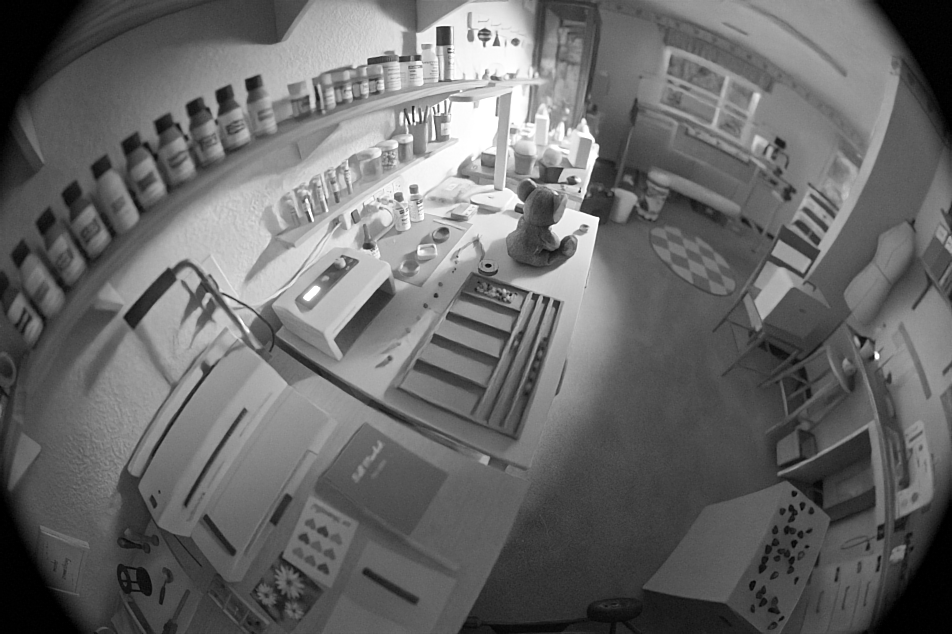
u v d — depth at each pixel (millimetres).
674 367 1393
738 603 280
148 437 238
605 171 3281
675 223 2519
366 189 599
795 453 808
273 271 511
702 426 1151
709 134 2083
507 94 685
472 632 623
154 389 281
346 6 324
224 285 399
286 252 528
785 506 429
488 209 885
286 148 420
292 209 470
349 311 499
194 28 121
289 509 330
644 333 1548
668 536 823
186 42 127
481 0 484
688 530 822
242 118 235
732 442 1068
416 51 582
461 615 254
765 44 895
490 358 533
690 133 1964
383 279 570
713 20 1106
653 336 1535
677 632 495
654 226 2409
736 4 573
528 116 1714
